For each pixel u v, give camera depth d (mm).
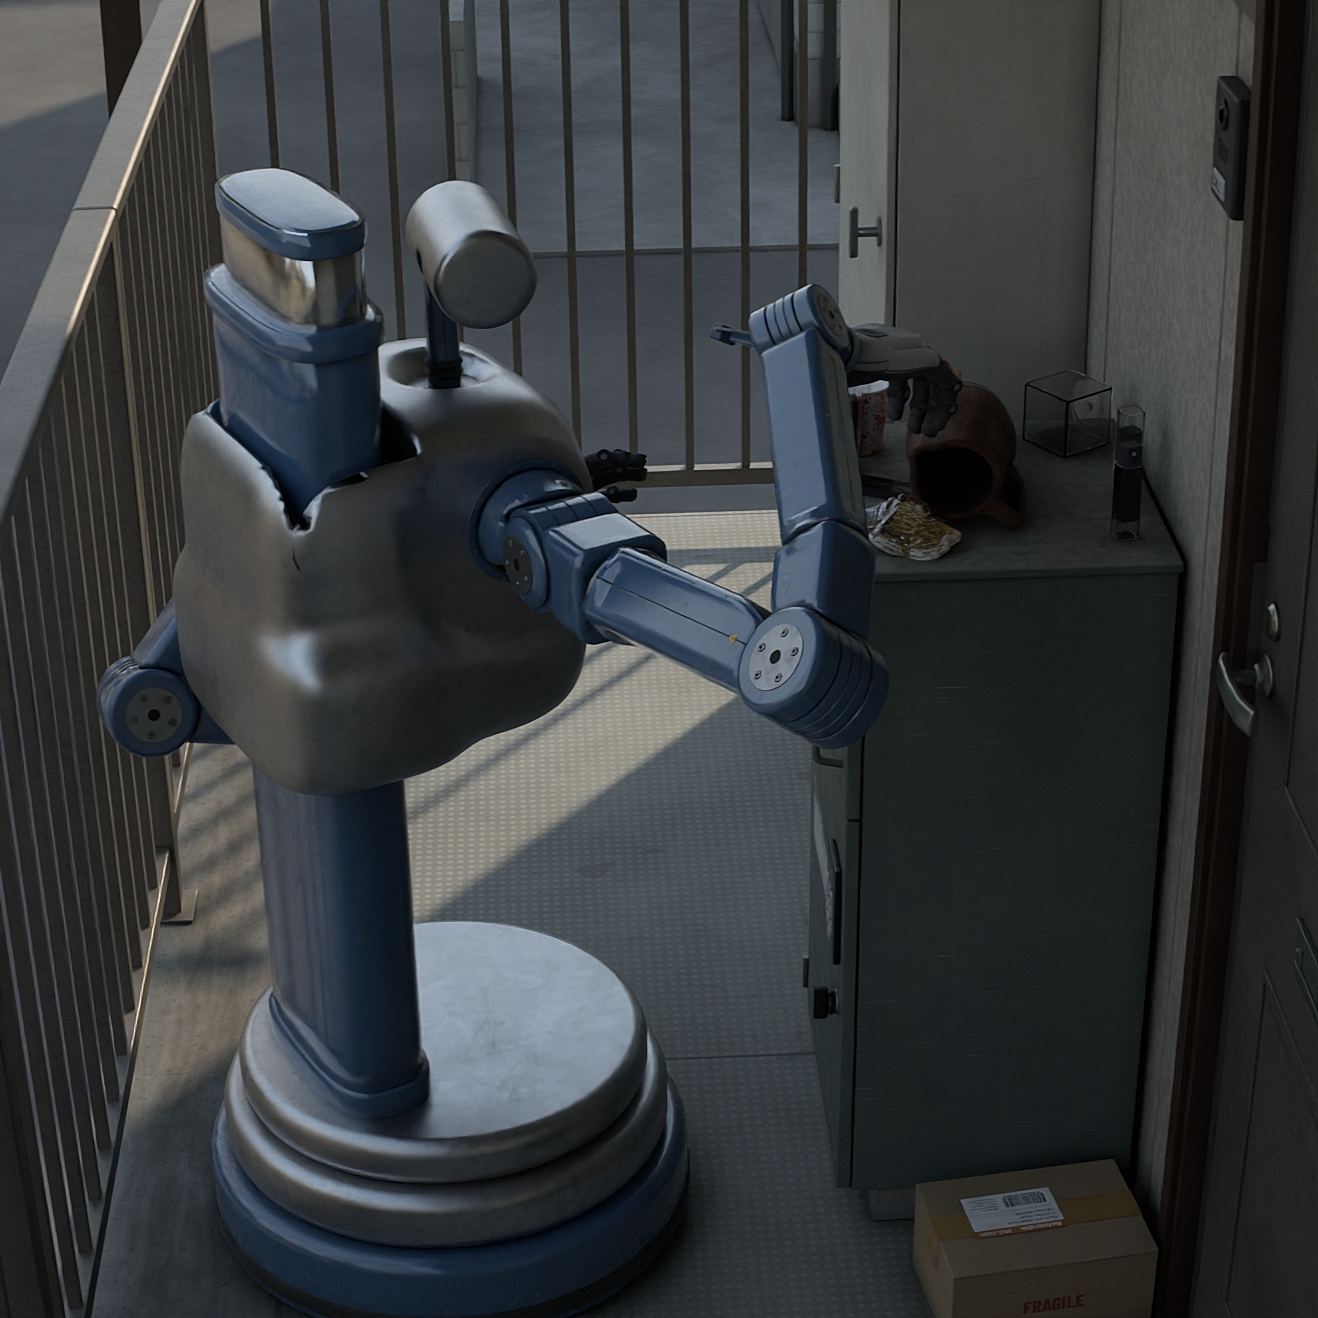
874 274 3959
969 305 3864
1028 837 3480
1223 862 3231
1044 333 3885
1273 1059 3076
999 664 3369
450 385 3312
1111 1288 3519
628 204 5365
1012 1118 3676
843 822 3493
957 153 3764
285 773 3250
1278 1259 3065
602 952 4360
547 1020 3716
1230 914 3263
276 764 3254
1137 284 3544
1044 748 3423
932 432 3269
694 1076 4074
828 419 2917
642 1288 3668
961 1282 3476
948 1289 3504
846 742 2803
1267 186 2861
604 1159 3577
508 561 3184
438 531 3215
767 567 5510
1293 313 2892
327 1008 3501
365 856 3374
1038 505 3455
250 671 3230
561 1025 3705
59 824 3519
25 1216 3085
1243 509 3030
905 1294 3641
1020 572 3308
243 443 3252
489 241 3156
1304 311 2848
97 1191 3649
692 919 4434
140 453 4388
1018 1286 3493
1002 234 3817
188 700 3545
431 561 3226
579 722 4993
